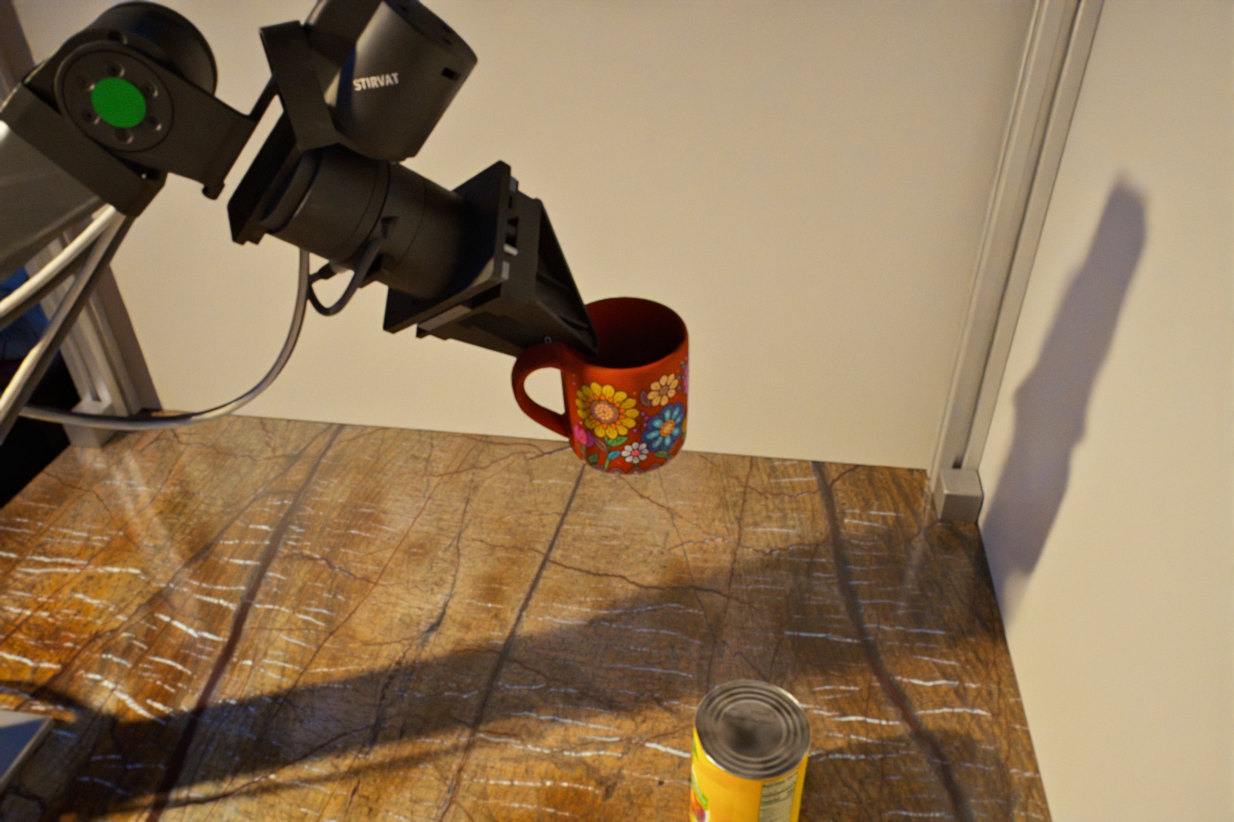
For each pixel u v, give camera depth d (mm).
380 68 409
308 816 673
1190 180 519
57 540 921
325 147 437
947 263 849
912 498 945
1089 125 686
